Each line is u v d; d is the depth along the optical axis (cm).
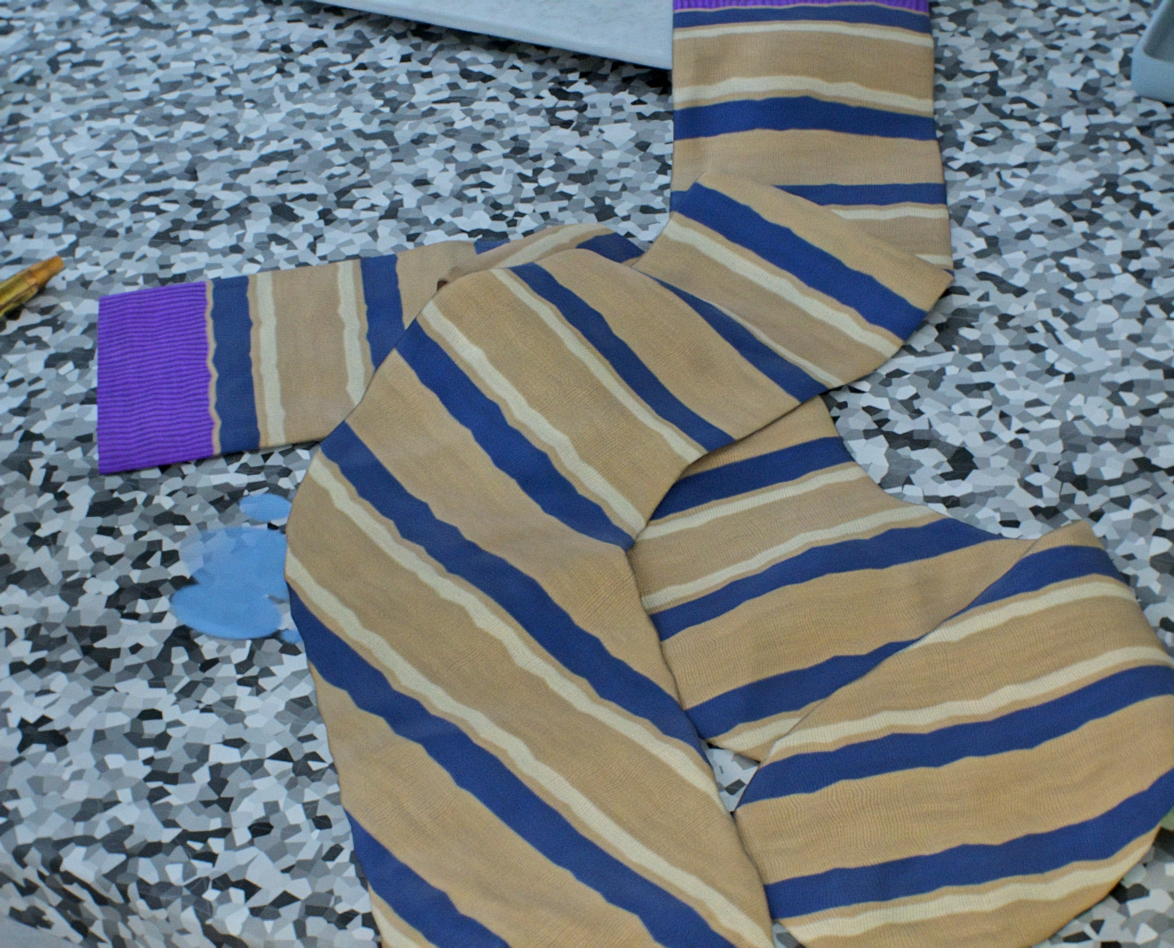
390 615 60.1
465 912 53.1
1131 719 54.7
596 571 59.5
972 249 70.4
